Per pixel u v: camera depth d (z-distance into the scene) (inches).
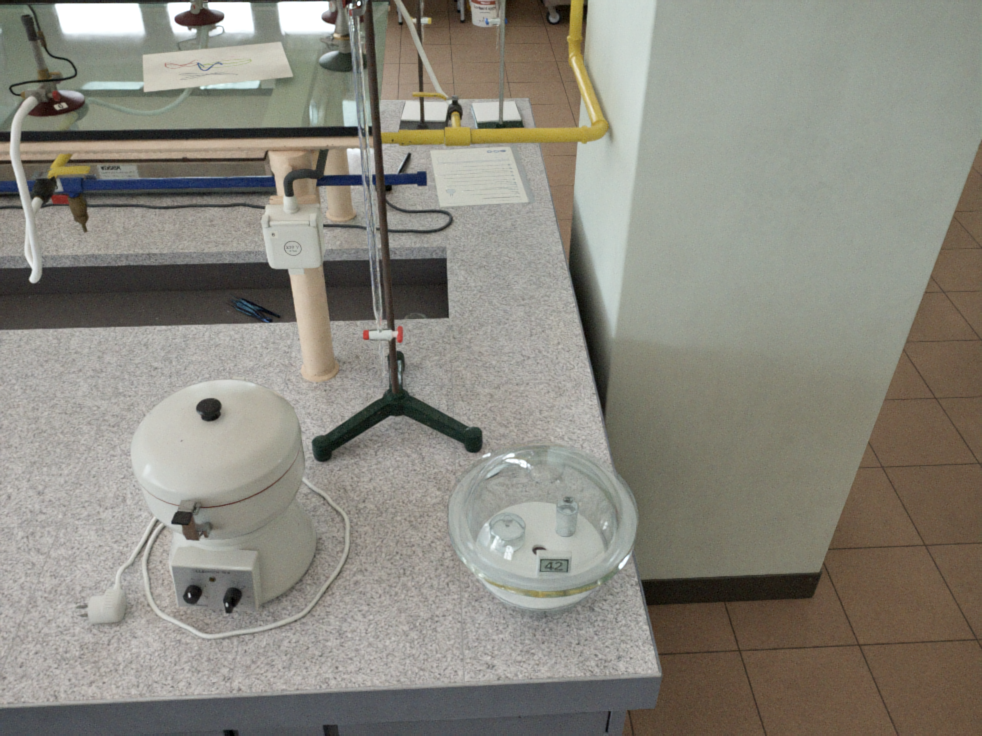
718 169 61.64
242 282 80.14
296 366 66.03
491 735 51.50
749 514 84.32
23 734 46.79
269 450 45.15
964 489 104.72
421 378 65.12
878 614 91.28
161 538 53.50
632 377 72.91
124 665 46.97
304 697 46.17
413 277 80.87
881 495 103.86
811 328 70.82
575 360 66.89
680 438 77.55
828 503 84.00
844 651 87.93
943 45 57.10
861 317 70.43
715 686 84.88
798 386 74.59
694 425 76.68
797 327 70.68
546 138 66.95
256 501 45.21
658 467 79.64
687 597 91.36
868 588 93.75
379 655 47.57
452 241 79.66
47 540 53.30
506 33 220.65
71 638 48.18
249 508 45.18
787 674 85.93
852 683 85.27
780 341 71.46
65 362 66.12
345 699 46.51
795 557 88.76
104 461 58.36
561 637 48.53
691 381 73.55
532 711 48.30
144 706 45.83
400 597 50.43
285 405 47.93
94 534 53.69
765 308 69.33
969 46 57.24
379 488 56.78
